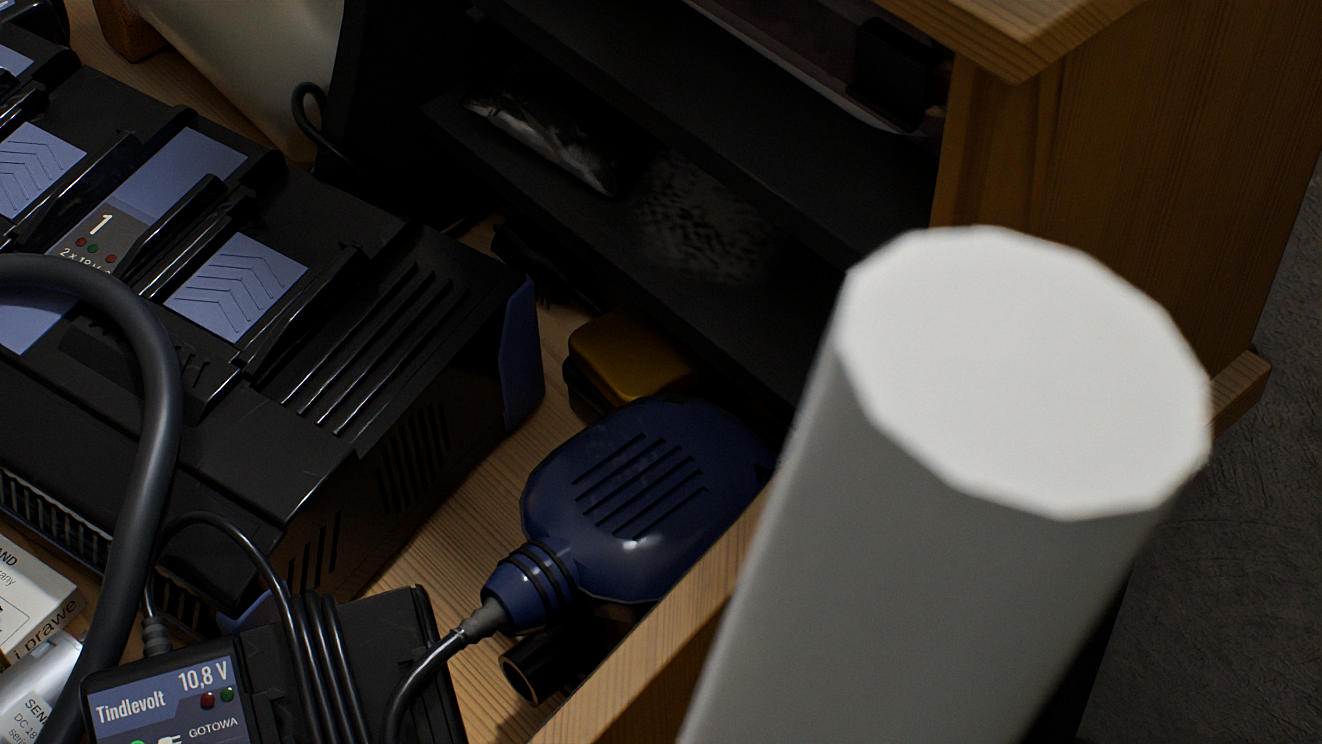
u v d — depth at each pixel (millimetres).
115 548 642
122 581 639
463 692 702
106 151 774
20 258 723
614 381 747
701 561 564
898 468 102
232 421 687
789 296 727
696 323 718
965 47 467
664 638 555
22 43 857
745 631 125
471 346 721
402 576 742
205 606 670
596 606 626
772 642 120
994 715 117
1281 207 728
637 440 659
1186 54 561
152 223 771
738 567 559
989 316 109
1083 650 971
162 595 698
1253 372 811
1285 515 889
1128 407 106
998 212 529
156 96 969
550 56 687
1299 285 796
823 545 110
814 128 634
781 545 117
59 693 667
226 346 712
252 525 660
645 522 630
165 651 642
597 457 651
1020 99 495
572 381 776
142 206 778
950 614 107
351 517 695
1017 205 536
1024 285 112
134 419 691
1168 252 660
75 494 684
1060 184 550
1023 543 101
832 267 739
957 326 108
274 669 622
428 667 600
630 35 675
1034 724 1030
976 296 111
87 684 601
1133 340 110
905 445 100
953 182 519
